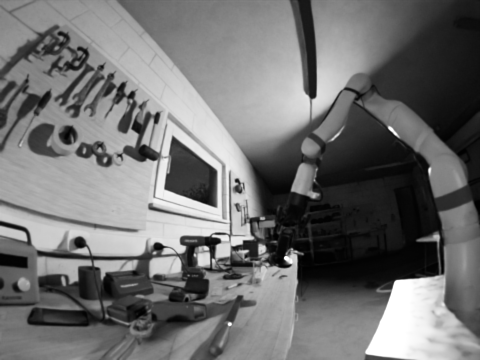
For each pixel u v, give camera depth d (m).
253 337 0.238
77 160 0.417
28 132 0.221
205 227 1.265
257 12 0.708
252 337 0.238
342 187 4.565
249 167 2.934
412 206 3.395
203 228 1.235
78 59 0.349
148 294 0.439
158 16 0.662
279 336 0.230
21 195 0.204
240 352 0.190
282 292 0.493
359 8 0.469
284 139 2.304
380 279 1.818
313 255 3.947
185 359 0.162
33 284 0.134
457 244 0.092
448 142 1.451
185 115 1.211
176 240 0.869
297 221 0.549
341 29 0.703
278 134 2.186
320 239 4.423
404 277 1.410
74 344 0.096
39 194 0.269
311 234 4.148
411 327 0.097
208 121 1.602
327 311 1.451
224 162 1.850
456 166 0.107
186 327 0.273
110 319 0.219
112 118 0.571
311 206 4.424
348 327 0.974
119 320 0.220
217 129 1.798
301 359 0.739
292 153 2.715
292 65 1.139
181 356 0.169
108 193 0.537
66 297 0.230
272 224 2.264
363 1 0.399
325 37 0.816
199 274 0.699
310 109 1.668
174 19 0.715
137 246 0.618
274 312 0.345
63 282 0.293
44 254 0.260
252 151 2.648
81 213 0.414
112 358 0.097
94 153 0.454
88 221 0.436
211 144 1.597
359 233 3.456
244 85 1.389
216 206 1.637
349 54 0.902
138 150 0.714
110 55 0.534
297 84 1.342
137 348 0.162
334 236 4.265
